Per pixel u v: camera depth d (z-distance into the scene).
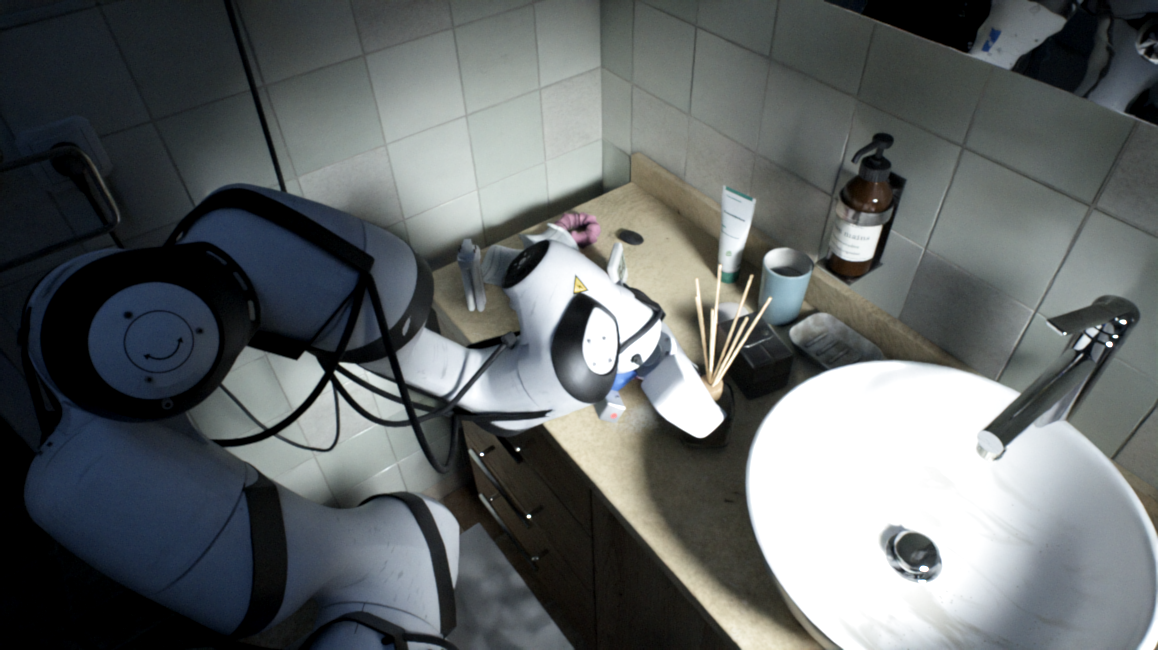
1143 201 0.705
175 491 0.476
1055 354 0.853
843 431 0.893
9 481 1.920
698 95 1.169
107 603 1.667
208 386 0.443
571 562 1.266
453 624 0.637
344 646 0.569
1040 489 0.817
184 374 0.426
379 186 1.211
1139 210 0.711
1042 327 0.852
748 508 0.739
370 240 0.564
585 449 0.959
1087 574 0.744
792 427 0.856
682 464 0.937
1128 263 0.742
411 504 0.658
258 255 0.505
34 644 1.602
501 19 1.173
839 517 0.843
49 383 0.457
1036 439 0.821
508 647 0.947
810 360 1.044
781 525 0.814
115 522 0.456
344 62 1.060
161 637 1.606
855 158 0.853
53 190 0.916
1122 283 0.755
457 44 1.151
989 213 0.845
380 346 0.584
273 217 0.505
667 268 1.216
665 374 0.824
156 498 0.467
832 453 0.886
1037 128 0.758
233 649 0.562
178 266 0.433
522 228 1.462
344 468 1.545
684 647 0.976
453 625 0.637
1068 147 0.741
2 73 0.827
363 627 0.579
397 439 1.594
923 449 0.888
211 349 0.438
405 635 0.575
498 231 1.428
